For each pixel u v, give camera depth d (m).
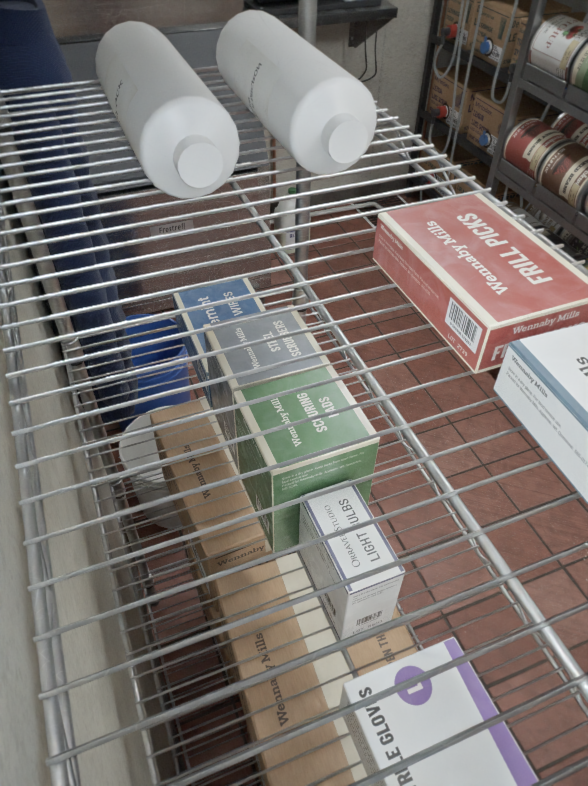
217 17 2.005
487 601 1.758
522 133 1.932
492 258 0.433
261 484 0.709
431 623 1.710
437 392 2.354
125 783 0.580
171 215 2.188
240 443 0.766
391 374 2.422
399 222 0.466
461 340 0.413
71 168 0.619
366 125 0.582
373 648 0.874
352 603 0.620
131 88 0.560
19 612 0.363
